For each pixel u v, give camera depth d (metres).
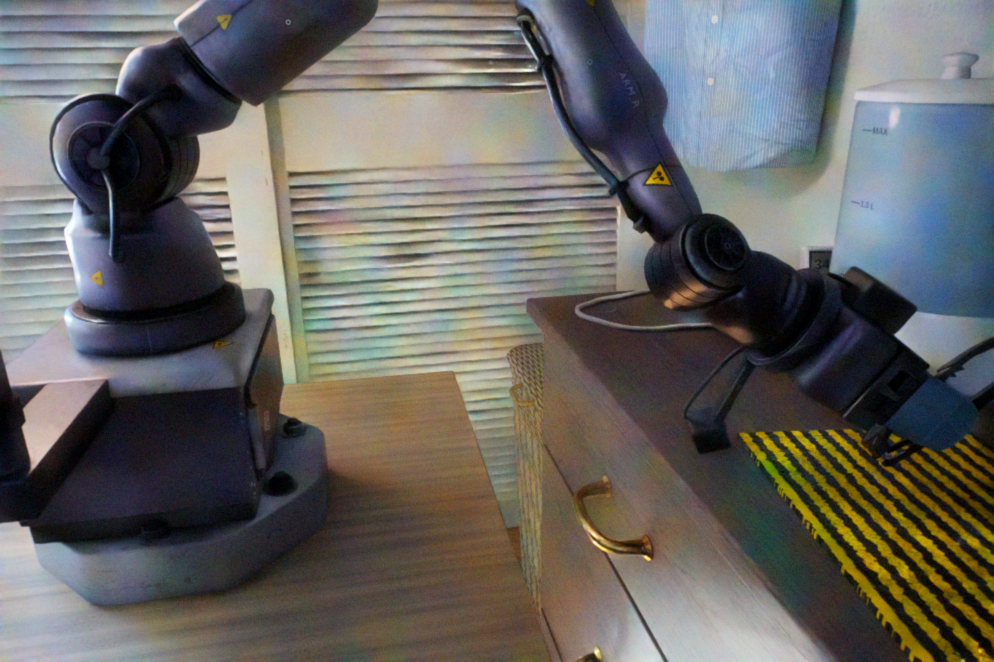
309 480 0.589
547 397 0.880
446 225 1.503
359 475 0.680
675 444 0.532
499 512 0.619
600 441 0.693
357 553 0.569
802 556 0.408
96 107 0.473
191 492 0.512
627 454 0.623
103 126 0.471
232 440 0.504
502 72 1.437
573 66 0.426
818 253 0.851
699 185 1.383
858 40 0.931
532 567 1.441
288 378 1.504
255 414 0.510
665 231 0.426
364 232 1.488
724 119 1.045
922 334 0.576
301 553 0.570
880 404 0.421
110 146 0.467
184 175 0.528
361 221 1.477
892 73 0.878
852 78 0.947
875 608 0.363
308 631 0.490
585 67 0.421
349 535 0.592
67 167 0.482
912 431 0.427
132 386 0.474
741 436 0.534
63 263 1.340
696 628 0.515
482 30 1.404
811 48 0.940
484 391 1.665
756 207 1.196
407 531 0.596
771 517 0.444
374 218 1.467
